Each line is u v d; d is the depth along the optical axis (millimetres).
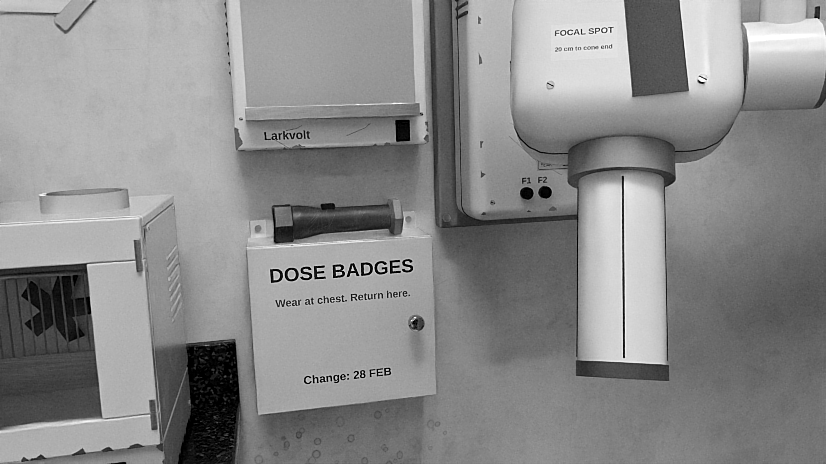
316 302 883
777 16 538
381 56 885
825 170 1124
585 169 545
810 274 1146
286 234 885
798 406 1178
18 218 652
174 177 911
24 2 843
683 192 1075
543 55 538
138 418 654
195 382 936
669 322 1101
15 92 857
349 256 884
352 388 909
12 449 634
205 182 920
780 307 1142
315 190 953
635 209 529
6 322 837
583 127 535
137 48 880
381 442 1025
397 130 900
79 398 794
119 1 868
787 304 1145
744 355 1140
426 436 1039
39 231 613
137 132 893
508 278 1032
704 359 1125
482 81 849
